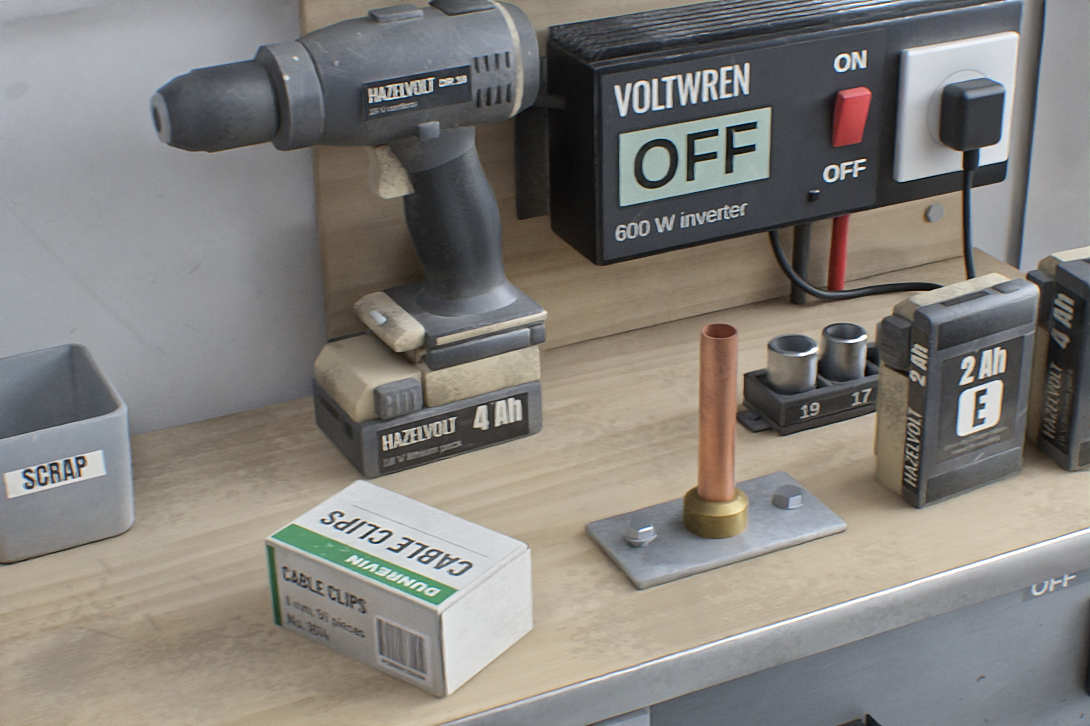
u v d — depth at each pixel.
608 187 1.040
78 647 0.874
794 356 1.036
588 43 1.027
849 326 1.070
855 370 1.060
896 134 1.110
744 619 0.880
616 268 1.150
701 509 0.933
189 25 0.994
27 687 0.846
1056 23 1.223
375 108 0.929
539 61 1.063
